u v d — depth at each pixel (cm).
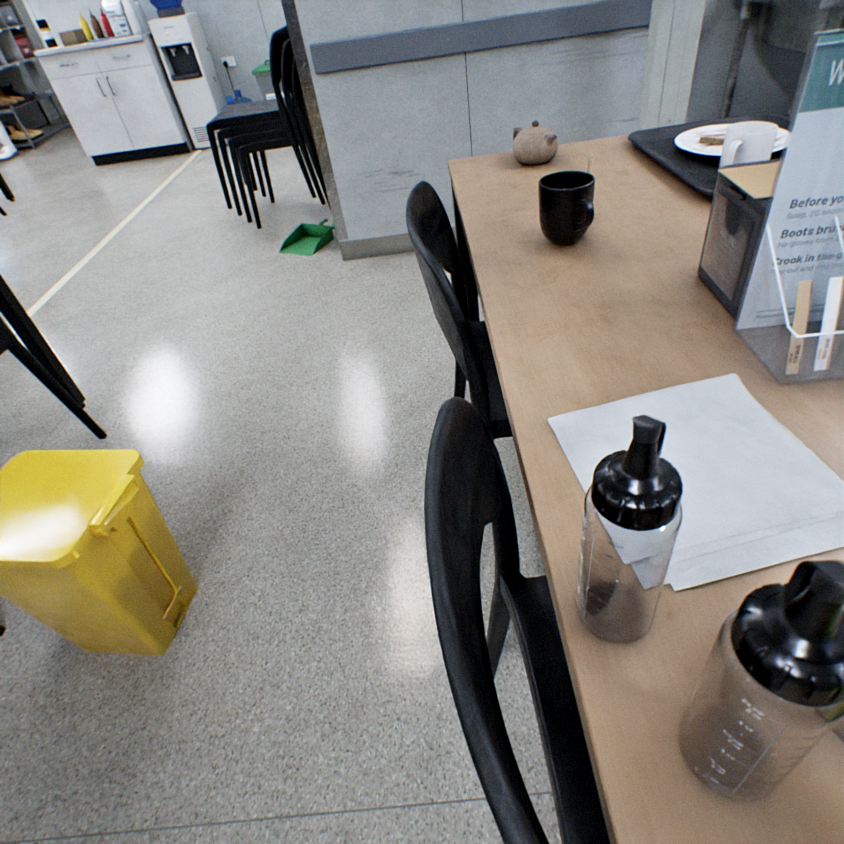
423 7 211.2
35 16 465.0
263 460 169.7
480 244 95.2
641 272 81.0
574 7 211.5
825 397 56.5
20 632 133.0
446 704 108.6
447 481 49.0
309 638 122.8
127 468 107.9
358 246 272.0
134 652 123.7
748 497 47.6
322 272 269.4
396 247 273.2
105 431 190.9
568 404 60.4
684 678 37.4
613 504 30.8
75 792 104.5
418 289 243.8
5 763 110.1
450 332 87.3
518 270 86.1
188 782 103.5
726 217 67.6
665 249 85.7
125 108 469.4
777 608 24.3
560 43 220.8
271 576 136.6
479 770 29.9
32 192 458.5
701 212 94.6
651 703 36.5
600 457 53.2
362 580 132.6
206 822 98.2
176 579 127.2
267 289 262.1
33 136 602.5
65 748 110.9
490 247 93.8
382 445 168.5
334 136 239.3
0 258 341.7
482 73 226.4
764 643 23.7
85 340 244.5
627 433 55.3
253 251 300.8
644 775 33.5
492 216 104.3
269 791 100.8
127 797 102.8
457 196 115.1
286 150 464.8
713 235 71.5
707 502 47.7
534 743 101.6
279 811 98.2
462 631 38.4
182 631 127.9
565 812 55.6
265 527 149.0
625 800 32.6
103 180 460.8
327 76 224.6
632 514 30.4
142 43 440.3
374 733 106.1
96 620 112.2
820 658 22.7
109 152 491.2
